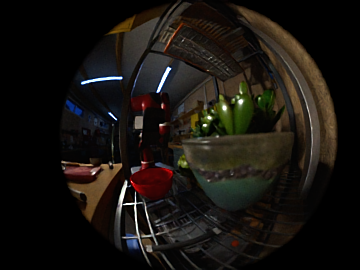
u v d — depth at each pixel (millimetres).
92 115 1408
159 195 131
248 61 852
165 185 141
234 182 62
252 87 945
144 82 1662
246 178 55
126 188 157
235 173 57
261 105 84
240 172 56
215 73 345
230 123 69
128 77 1225
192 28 93
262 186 56
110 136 3656
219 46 172
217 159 63
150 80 1661
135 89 1825
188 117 2455
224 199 79
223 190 72
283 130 613
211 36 219
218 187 75
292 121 213
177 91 2496
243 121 58
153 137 281
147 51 241
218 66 296
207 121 130
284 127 531
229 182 65
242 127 61
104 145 2520
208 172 73
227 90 1330
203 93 1881
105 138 2886
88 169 82
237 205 76
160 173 219
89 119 1223
